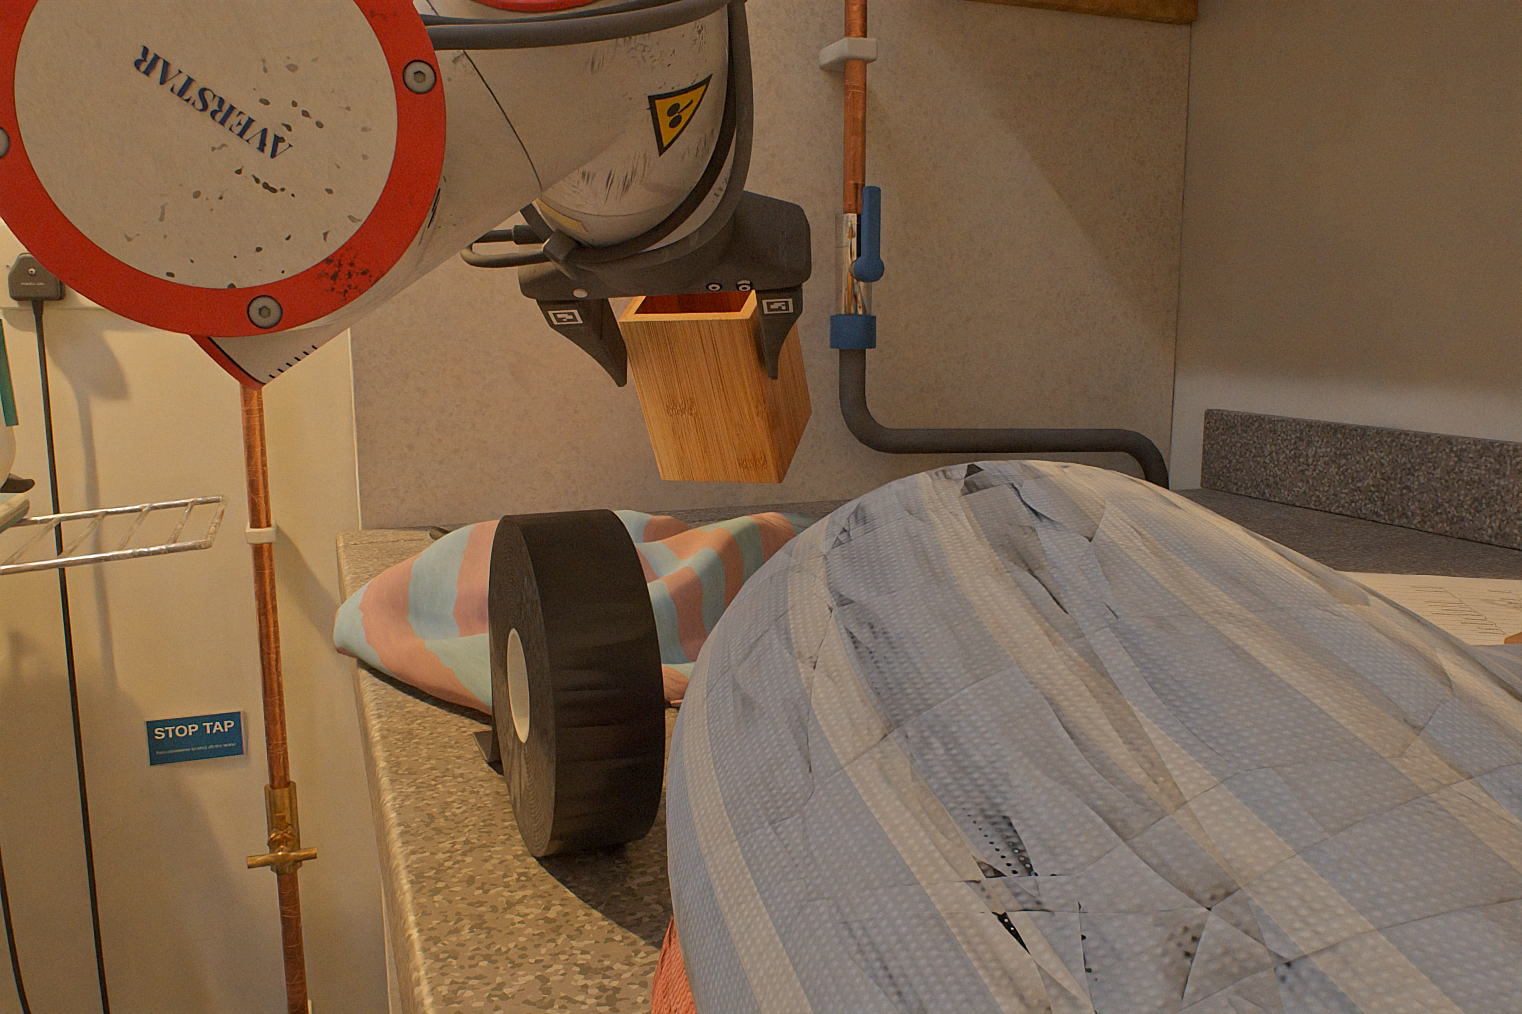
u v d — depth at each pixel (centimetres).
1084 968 9.7
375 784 35.6
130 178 20.4
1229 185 88.3
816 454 84.9
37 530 123.5
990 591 14.3
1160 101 90.7
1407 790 10.6
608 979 24.1
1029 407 90.7
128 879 132.0
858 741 13.1
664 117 36.0
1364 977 8.9
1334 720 11.5
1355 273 78.2
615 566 27.6
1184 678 12.3
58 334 121.5
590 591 26.9
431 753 36.5
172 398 126.3
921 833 11.7
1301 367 83.0
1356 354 78.6
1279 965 9.1
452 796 33.3
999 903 10.6
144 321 20.8
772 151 80.3
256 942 138.2
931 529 15.9
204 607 130.6
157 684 130.1
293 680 135.2
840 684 14.0
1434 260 72.6
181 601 129.7
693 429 63.1
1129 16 87.7
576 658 26.2
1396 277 75.3
